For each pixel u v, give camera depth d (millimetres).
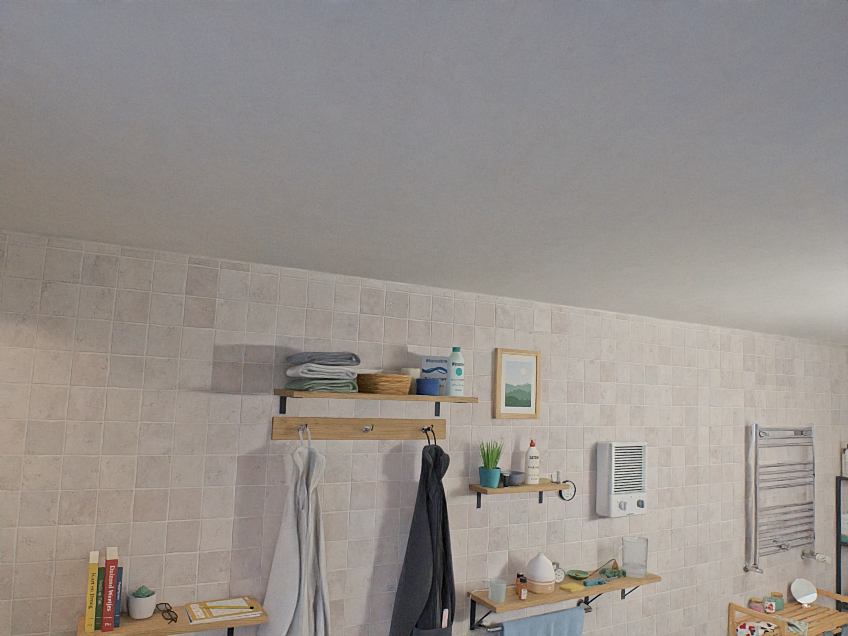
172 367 1882
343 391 1933
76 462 1727
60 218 1530
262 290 2045
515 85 777
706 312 2732
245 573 1935
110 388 1790
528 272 1998
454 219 1412
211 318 1954
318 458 1981
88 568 1717
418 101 834
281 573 1866
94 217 1511
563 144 957
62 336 1738
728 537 3155
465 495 2369
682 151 958
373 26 660
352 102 844
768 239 1452
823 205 1178
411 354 2305
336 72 763
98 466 1755
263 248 1801
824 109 788
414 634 2001
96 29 676
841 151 917
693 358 3124
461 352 2417
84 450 1740
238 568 1926
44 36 691
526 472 2449
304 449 1985
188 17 651
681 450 3019
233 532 1929
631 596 2768
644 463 2735
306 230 1569
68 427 1725
